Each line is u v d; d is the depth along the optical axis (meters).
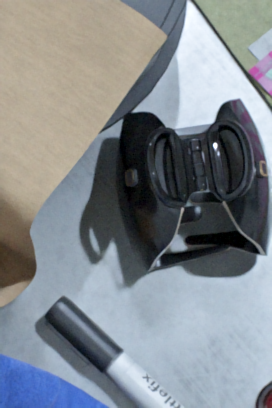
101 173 0.622
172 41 0.637
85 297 0.603
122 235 0.612
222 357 0.595
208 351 0.595
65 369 0.593
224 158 0.567
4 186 0.531
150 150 0.552
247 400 0.589
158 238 0.567
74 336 0.581
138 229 0.576
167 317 0.600
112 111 0.557
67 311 0.584
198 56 0.640
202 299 0.603
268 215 0.581
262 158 0.584
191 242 0.602
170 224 0.563
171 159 0.567
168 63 0.635
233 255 0.609
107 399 0.589
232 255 0.609
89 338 0.580
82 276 0.606
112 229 0.613
